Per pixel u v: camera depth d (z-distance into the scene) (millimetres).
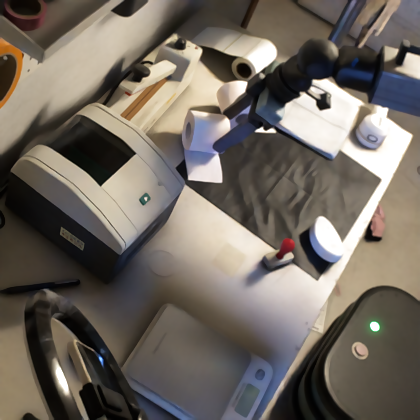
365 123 1494
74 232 1164
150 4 1428
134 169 1156
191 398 1085
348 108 1558
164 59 1426
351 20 1807
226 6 2003
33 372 597
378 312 1849
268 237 1322
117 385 799
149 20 1486
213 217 1327
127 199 1131
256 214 1348
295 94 1200
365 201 1420
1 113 1137
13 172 1173
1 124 1164
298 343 1204
